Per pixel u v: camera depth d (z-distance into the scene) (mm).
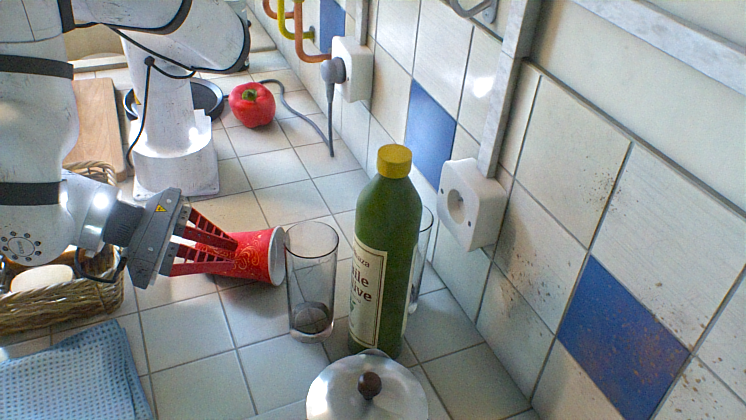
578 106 518
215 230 749
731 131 402
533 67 564
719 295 428
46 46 573
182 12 628
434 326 776
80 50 1602
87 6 614
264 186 986
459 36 668
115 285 733
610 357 547
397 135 875
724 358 436
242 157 1046
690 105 427
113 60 1273
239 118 1104
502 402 695
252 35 1416
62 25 593
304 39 1189
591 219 532
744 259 405
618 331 531
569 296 584
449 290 828
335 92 1085
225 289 805
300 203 957
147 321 755
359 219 599
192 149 921
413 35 767
